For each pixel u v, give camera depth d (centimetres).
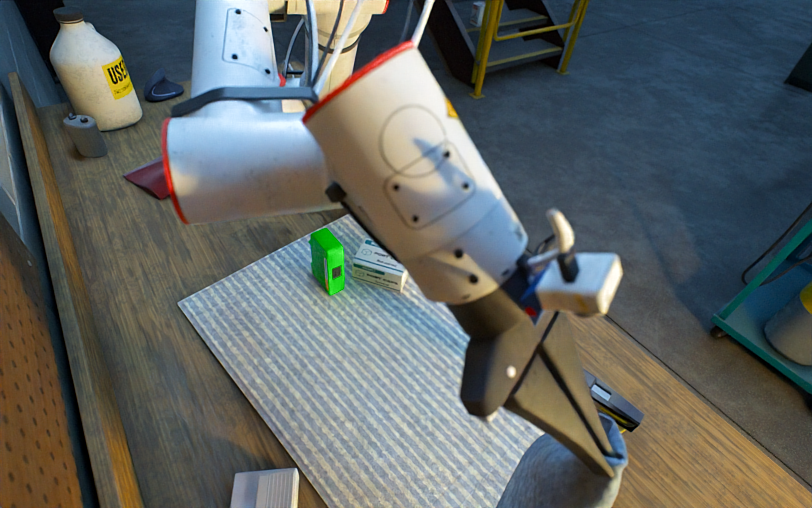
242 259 87.8
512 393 28.4
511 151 296.2
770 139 338.8
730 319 189.3
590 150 305.5
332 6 59.8
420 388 70.6
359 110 22.7
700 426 70.3
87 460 57.0
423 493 59.8
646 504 61.4
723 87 404.9
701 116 357.9
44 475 37.3
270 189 32.0
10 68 138.6
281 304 80.1
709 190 281.8
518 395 28.3
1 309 43.5
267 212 33.8
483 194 25.3
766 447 163.0
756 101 388.2
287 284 83.5
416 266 26.6
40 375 45.9
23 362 43.2
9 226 57.6
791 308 170.8
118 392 66.7
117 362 70.1
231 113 32.5
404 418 66.9
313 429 64.6
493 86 366.9
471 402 27.0
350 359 73.3
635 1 593.9
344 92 22.5
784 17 596.5
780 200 280.1
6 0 226.5
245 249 89.8
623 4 578.5
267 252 89.7
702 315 206.3
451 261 25.4
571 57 428.1
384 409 67.7
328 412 66.6
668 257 233.2
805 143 338.7
